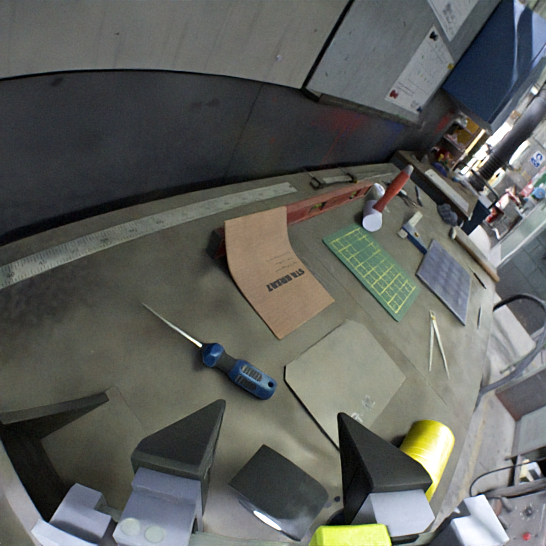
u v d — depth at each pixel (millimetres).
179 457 85
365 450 105
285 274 499
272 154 729
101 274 354
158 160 488
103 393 255
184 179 578
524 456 1435
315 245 598
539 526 718
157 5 232
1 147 251
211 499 245
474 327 696
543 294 2777
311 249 583
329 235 637
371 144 1120
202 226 494
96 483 196
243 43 355
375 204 727
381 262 664
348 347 455
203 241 473
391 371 461
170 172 536
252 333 405
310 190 741
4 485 96
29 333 260
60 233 357
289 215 563
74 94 283
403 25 544
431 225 1007
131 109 368
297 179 750
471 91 1002
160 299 374
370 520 75
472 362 592
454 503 1157
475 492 1245
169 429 102
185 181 585
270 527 238
